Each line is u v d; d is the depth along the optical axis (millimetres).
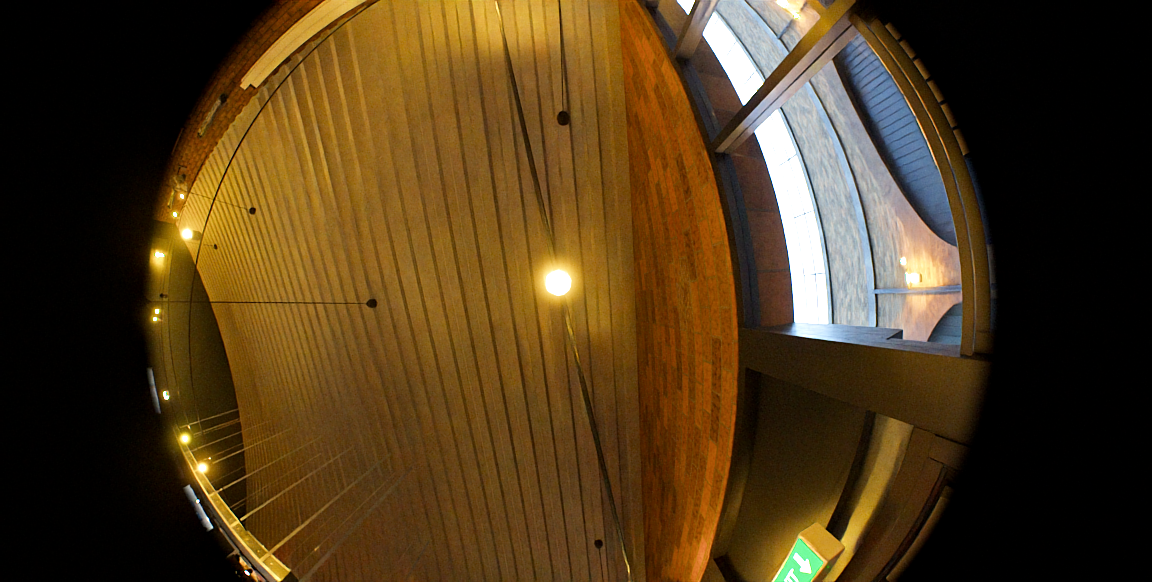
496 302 2062
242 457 1799
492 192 1730
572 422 2181
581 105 1463
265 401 2183
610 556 1880
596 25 1078
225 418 1698
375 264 1881
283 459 2036
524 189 1765
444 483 2118
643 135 1276
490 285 2024
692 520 957
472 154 1610
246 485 1571
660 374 1547
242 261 1653
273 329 2063
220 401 1686
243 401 2198
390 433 2174
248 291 1825
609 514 2062
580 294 2031
